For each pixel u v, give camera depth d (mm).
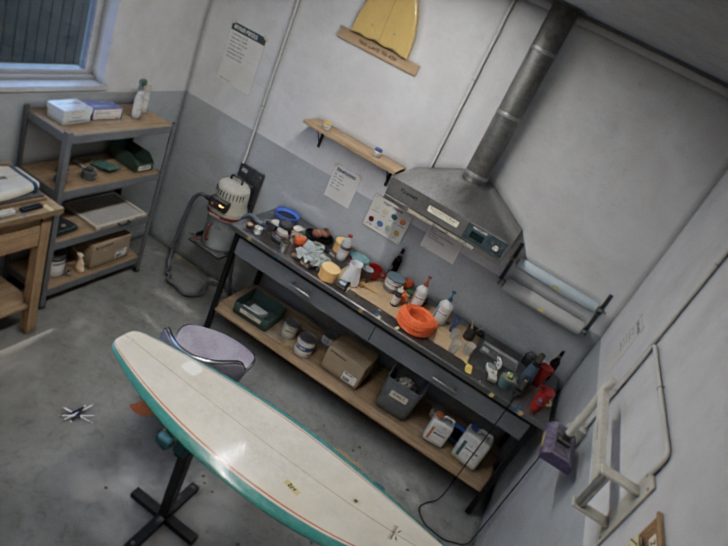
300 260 3589
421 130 3574
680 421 1753
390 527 2182
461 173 3413
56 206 2991
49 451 2786
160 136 4237
